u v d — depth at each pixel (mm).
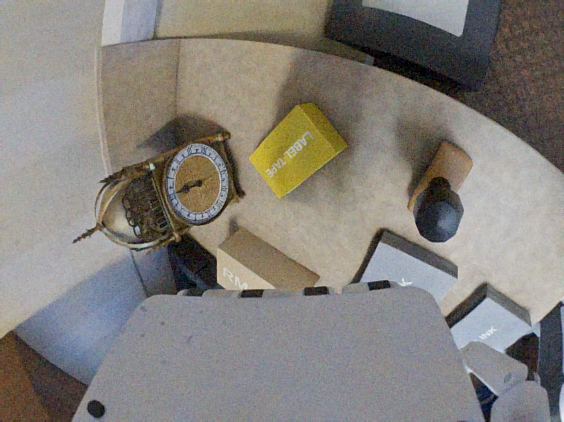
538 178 106
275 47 178
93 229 168
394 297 53
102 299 312
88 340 300
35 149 152
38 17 80
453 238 166
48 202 188
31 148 146
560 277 108
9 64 81
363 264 228
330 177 208
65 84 152
